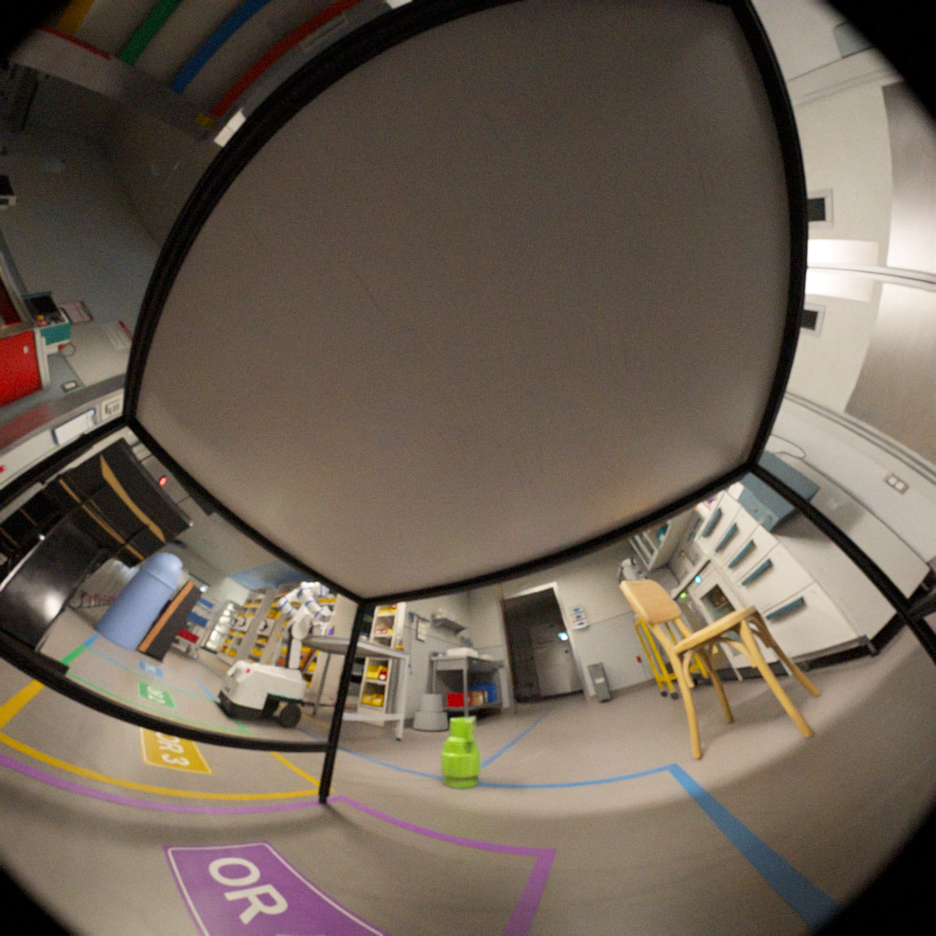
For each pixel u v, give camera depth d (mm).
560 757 676
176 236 152
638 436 418
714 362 295
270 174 151
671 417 383
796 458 539
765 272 158
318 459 467
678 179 126
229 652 3576
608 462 463
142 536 605
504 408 393
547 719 1711
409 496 531
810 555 324
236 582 6340
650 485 510
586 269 245
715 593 1075
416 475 491
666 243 195
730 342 263
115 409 782
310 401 383
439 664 2530
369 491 524
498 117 124
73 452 199
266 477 504
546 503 545
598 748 658
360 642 1473
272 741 341
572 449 444
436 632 3065
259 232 202
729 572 786
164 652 1058
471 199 200
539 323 302
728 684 662
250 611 4679
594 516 584
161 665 919
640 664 2156
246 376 344
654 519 567
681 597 1384
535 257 244
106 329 659
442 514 570
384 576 809
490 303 289
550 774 520
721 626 430
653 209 168
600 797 279
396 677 1989
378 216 212
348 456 461
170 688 637
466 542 649
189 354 301
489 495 527
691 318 257
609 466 471
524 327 307
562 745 845
